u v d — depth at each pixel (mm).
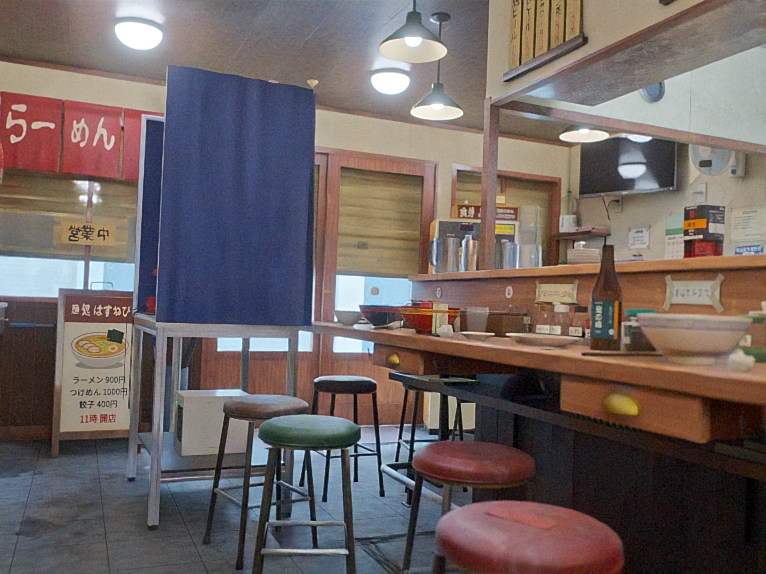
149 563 2409
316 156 5197
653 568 2074
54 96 4454
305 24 3669
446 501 1659
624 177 5084
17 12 3657
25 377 4379
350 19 3583
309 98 3006
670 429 1202
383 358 2338
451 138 5571
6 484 3329
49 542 2575
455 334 2377
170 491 3317
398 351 2231
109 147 4506
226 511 3037
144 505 3078
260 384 5033
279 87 2947
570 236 5651
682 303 1729
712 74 3542
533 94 2912
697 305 1690
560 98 2952
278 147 2944
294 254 2959
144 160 3560
